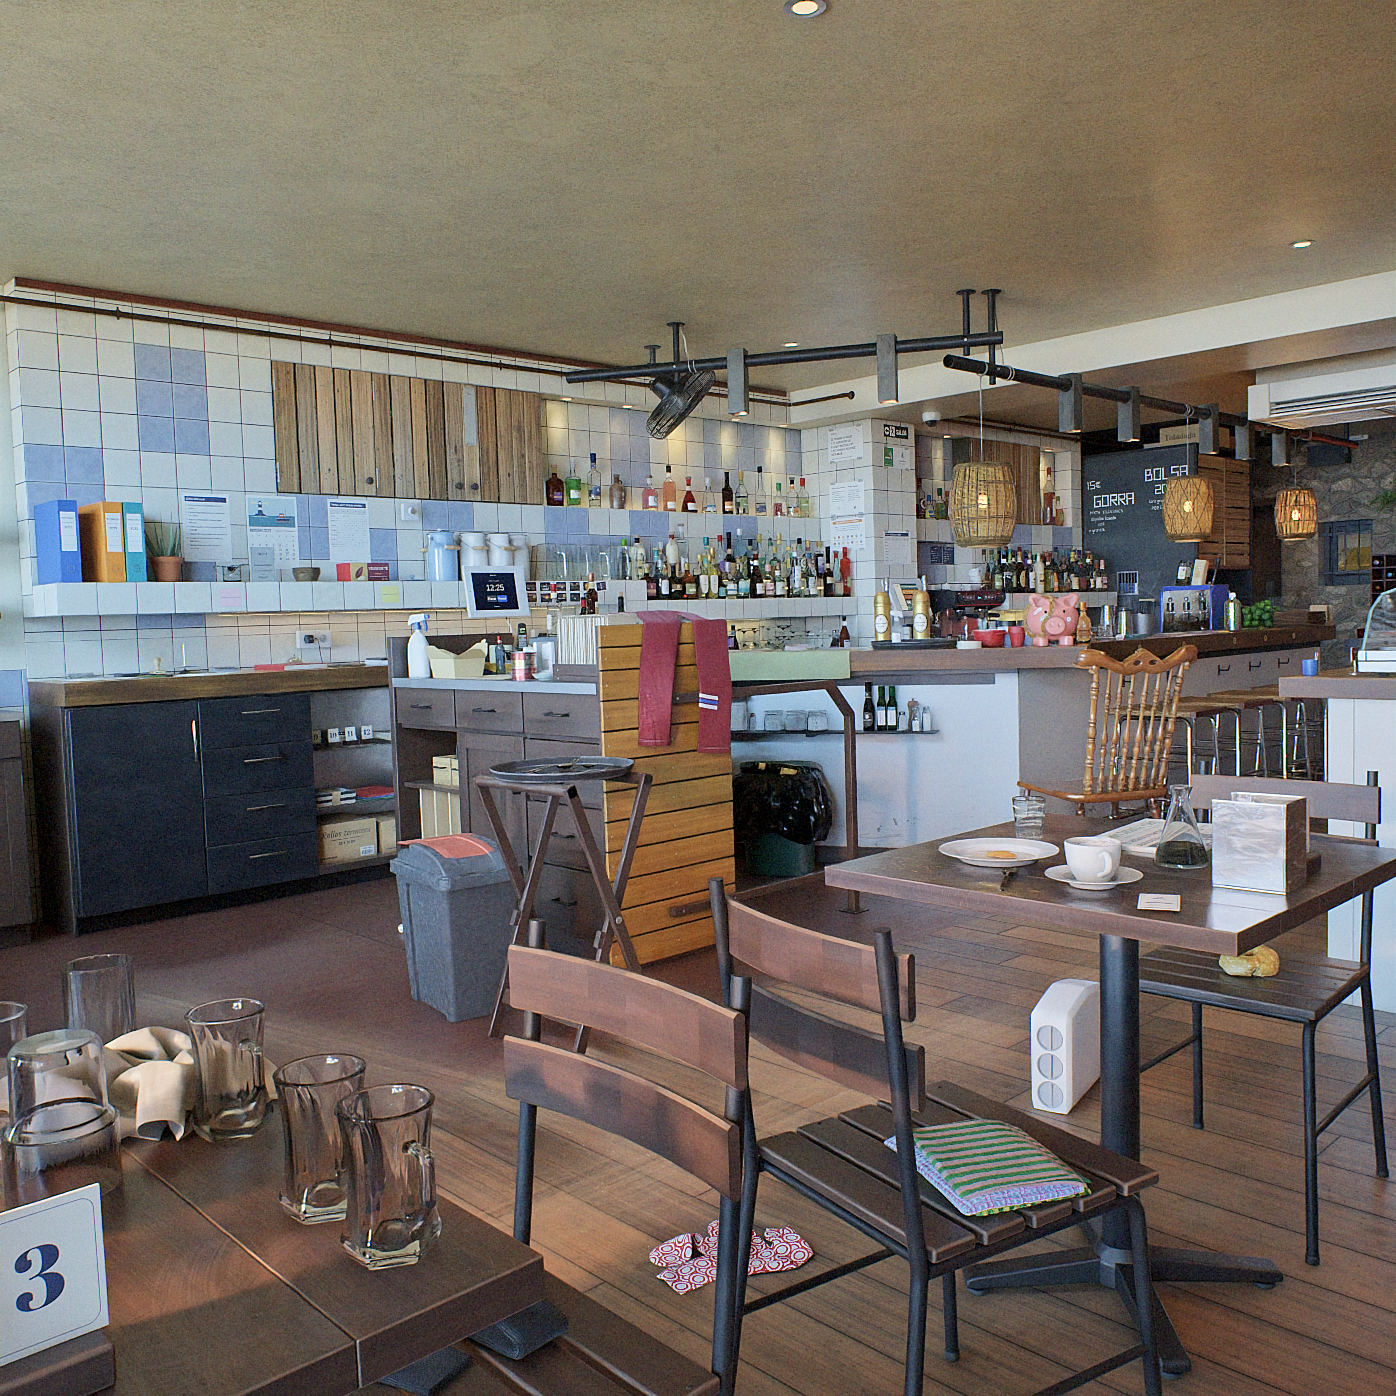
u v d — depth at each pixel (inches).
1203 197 171.91
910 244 190.43
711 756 172.26
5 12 110.25
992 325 220.08
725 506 302.10
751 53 123.75
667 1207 97.84
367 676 221.31
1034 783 200.07
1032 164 157.28
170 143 141.57
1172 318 242.10
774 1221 95.03
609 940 130.50
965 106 138.43
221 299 209.26
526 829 173.37
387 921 195.86
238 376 217.01
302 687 212.88
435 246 183.96
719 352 264.62
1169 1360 73.61
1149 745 188.22
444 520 246.38
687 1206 97.91
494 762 178.55
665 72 127.49
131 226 170.03
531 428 259.76
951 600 327.74
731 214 173.61
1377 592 410.82
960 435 346.27
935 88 133.39
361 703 239.96
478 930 145.27
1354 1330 78.11
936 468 348.66
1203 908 68.16
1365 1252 87.44
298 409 224.38
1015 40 122.50
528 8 113.15
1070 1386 59.73
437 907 144.45
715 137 145.36
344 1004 153.27
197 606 201.32
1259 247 197.11
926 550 346.31
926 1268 55.20
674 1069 127.85
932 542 345.39
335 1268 32.63
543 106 135.00
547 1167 105.70
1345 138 150.96
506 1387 46.19
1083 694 234.10
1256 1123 109.87
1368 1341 76.88
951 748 223.23
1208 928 64.00
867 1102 117.63
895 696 225.84
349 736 225.97
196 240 177.18
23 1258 27.07
